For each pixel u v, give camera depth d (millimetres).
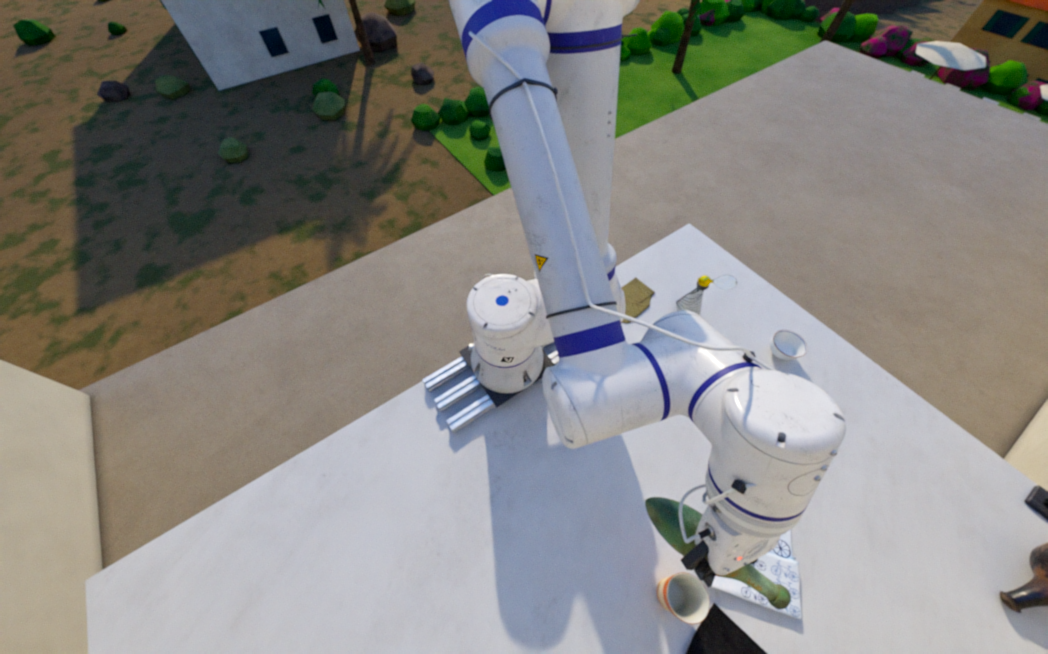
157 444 1806
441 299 2238
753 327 1168
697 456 966
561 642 774
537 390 1069
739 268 1296
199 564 858
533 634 781
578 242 456
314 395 1926
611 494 921
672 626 785
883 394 1045
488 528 887
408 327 2137
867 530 871
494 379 994
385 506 916
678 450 974
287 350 2070
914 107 3249
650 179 2796
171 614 810
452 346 2066
